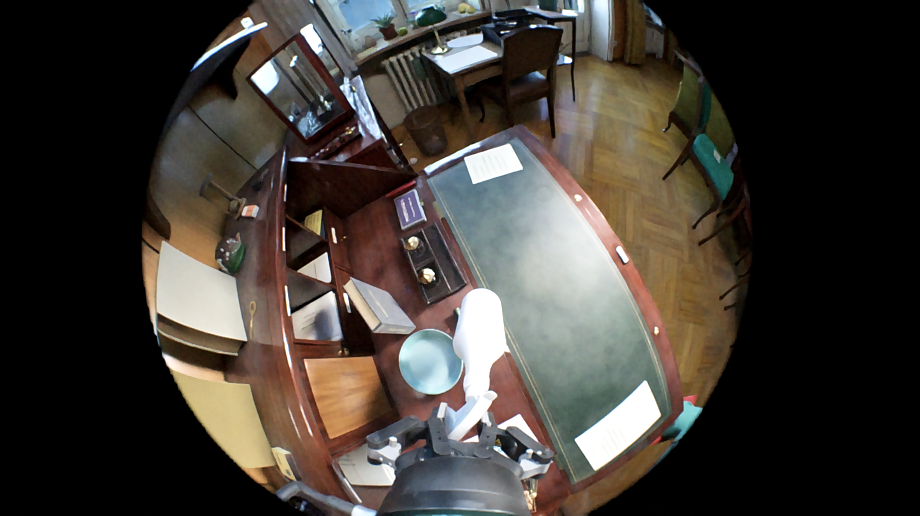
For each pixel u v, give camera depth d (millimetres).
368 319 390
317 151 665
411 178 690
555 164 593
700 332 725
